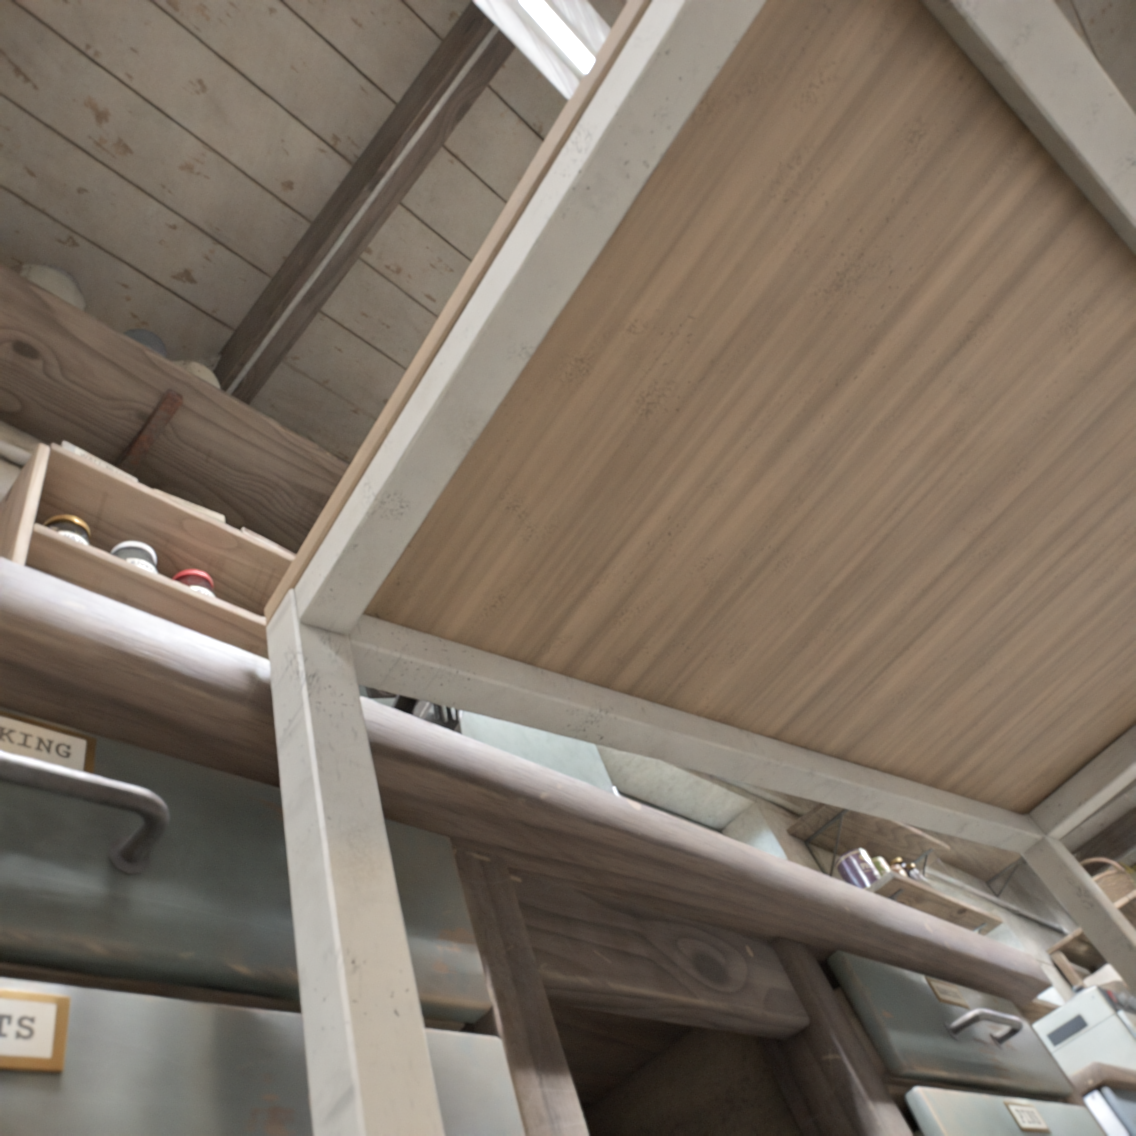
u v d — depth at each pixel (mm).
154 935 355
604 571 535
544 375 442
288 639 453
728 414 491
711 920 738
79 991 319
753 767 661
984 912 3023
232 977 371
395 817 533
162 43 1837
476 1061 423
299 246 2124
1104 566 688
